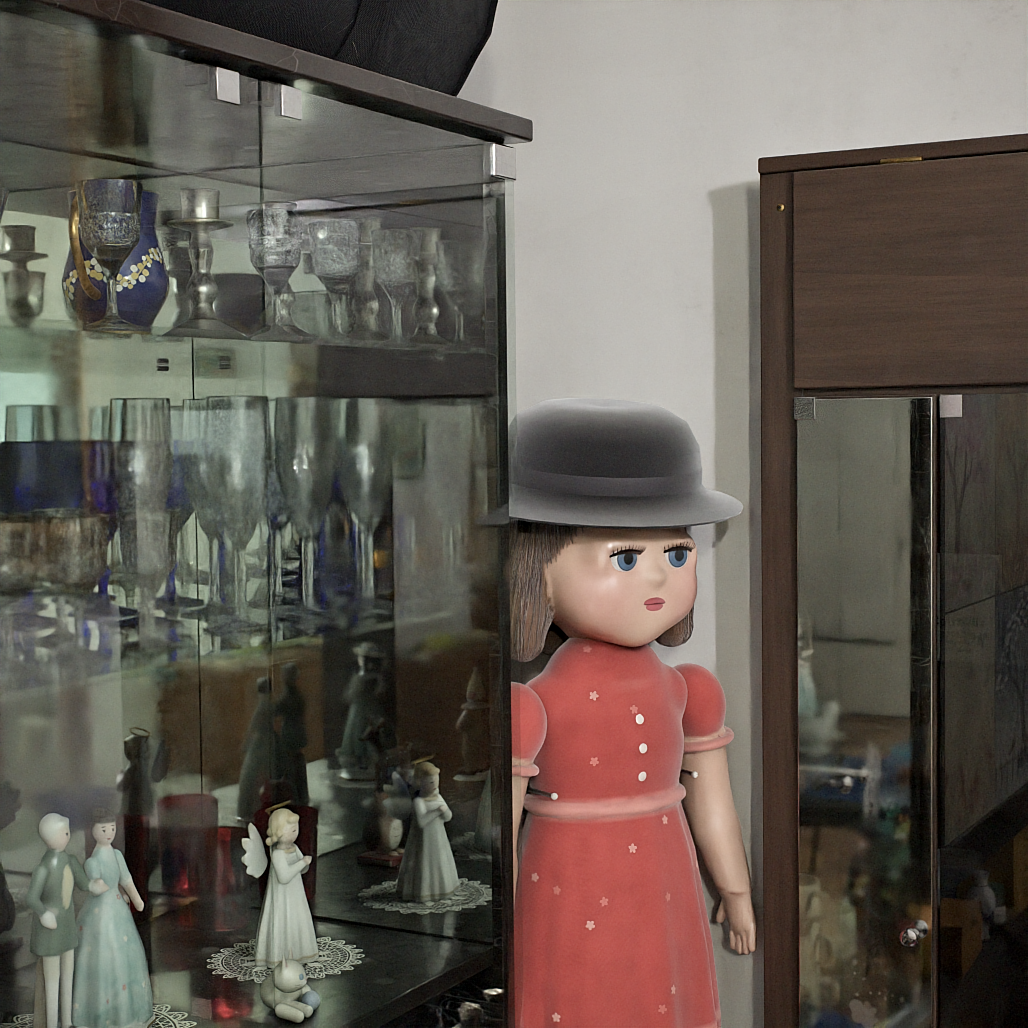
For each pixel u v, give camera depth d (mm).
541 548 1675
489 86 1985
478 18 1569
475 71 1993
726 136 1849
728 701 1880
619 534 1654
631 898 1684
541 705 1671
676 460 1665
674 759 1731
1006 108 1707
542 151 1956
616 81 1908
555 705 1679
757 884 1875
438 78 1571
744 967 1887
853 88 1780
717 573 1879
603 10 1911
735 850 1805
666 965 1691
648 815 1705
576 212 1939
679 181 1878
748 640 1866
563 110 1941
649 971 1686
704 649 1891
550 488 1651
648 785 1705
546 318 1964
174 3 1247
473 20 1562
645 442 1650
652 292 1900
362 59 1456
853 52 1778
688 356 1883
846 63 1782
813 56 1799
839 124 1789
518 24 1963
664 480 1655
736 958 1891
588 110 1926
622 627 1666
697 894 1745
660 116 1885
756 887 1876
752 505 1856
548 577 1677
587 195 1932
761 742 1864
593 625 1662
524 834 1720
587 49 1923
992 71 1712
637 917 1686
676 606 1690
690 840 1765
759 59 1827
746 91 1836
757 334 1843
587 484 1639
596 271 1931
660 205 1890
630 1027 1676
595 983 1661
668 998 1690
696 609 1893
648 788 1706
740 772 1878
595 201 1927
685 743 1788
